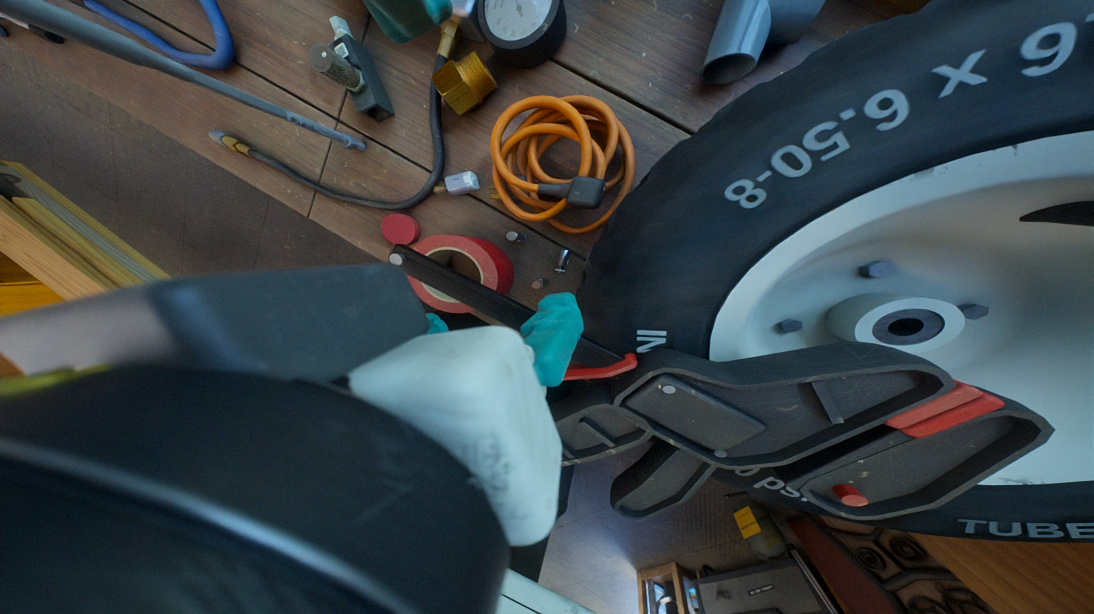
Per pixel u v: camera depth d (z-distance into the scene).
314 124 0.259
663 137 0.238
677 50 0.215
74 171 1.798
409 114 0.287
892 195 0.116
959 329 0.153
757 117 0.120
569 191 0.231
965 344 0.175
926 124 0.102
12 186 0.469
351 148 0.300
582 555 1.928
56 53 0.380
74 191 1.880
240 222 1.579
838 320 0.178
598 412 0.156
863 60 0.104
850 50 0.110
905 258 0.167
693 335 0.155
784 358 0.129
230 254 1.705
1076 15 0.085
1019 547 0.509
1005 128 0.098
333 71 0.239
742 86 0.213
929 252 0.163
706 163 0.128
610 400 0.147
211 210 1.603
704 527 1.528
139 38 0.337
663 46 0.217
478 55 0.233
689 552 1.635
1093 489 0.134
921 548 0.980
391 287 0.051
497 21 0.217
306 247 1.518
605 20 0.220
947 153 0.105
